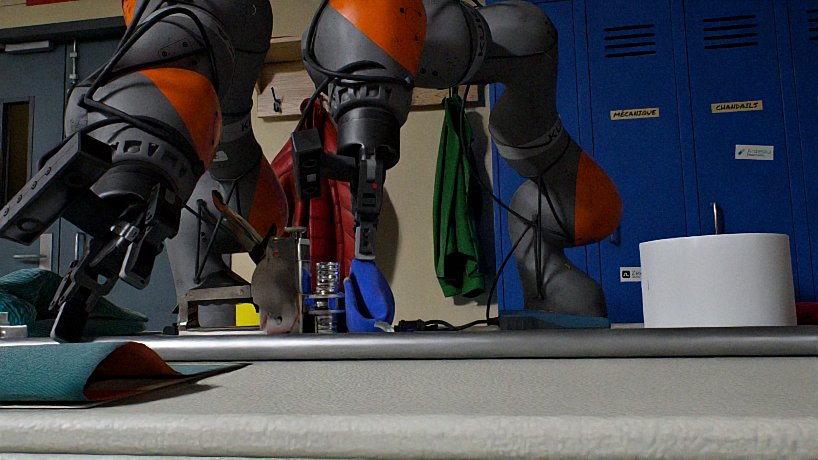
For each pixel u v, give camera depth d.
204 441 0.275
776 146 1.960
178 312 0.763
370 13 0.741
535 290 1.314
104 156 0.523
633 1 2.080
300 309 0.671
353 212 0.722
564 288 1.285
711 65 2.017
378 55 0.732
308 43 0.783
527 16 1.056
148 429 0.280
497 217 2.082
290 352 0.504
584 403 0.283
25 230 0.546
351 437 0.264
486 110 2.618
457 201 2.445
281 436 0.269
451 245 2.395
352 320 0.627
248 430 0.272
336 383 0.369
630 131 2.038
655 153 2.018
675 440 0.243
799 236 1.922
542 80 1.107
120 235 0.533
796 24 1.987
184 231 1.206
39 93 3.094
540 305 1.301
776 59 1.986
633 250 1.999
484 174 2.592
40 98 3.090
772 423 0.241
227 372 0.440
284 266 0.684
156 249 0.516
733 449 0.239
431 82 0.929
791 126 1.958
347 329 0.654
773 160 1.957
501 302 2.052
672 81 2.032
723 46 2.468
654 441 0.244
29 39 3.062
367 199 0.701
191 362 0.519
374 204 0.684
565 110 2.080
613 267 2.004
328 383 0.370
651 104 2.036
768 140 1.965
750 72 1.995
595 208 1.268
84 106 0.659
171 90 0.682
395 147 0.724
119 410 0.295
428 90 2.617
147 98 0.662
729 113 1.993
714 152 1.989
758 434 0.239
